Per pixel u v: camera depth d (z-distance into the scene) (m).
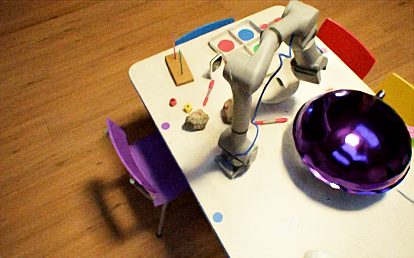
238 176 1.023
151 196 1.216
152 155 1.354
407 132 0.910
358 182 0.857
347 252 0.904
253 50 1.299
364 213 0.960
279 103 1.169
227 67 0.642
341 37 1.400
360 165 0.847
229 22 1.423
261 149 1.073
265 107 1.160
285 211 0.965
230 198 0.986
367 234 0.929
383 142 0.861
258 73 0.621
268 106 1.162
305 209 0.967
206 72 1.246
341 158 0.858
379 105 0.933
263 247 0.912
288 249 0.909
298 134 0.952
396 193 0.992
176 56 1.261
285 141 1.088
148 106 1.165
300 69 0.939
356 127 0.877
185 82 1.205
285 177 1.021
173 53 1.269
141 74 1.242
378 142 0.858
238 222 0.948
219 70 1.231
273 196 0.989
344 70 1.249
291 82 1.152
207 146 1.079
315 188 1.001
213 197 0.988
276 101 1.143
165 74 1.242
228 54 1.269
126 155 1.144
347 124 0.884
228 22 1.422
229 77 0.647
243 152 0.923
